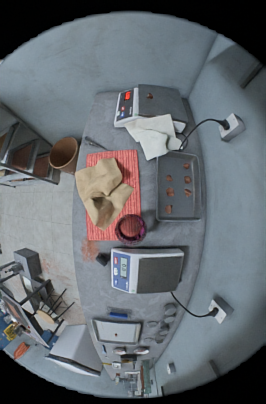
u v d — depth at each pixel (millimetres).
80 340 857
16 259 1059
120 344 404
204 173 476
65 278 1340
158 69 315
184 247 463
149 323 434
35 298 1143
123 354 406
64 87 394
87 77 362
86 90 469
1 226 1386
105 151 484
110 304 453
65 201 1385
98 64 279
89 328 442
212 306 236
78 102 568
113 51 201
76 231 471
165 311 413
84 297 456
